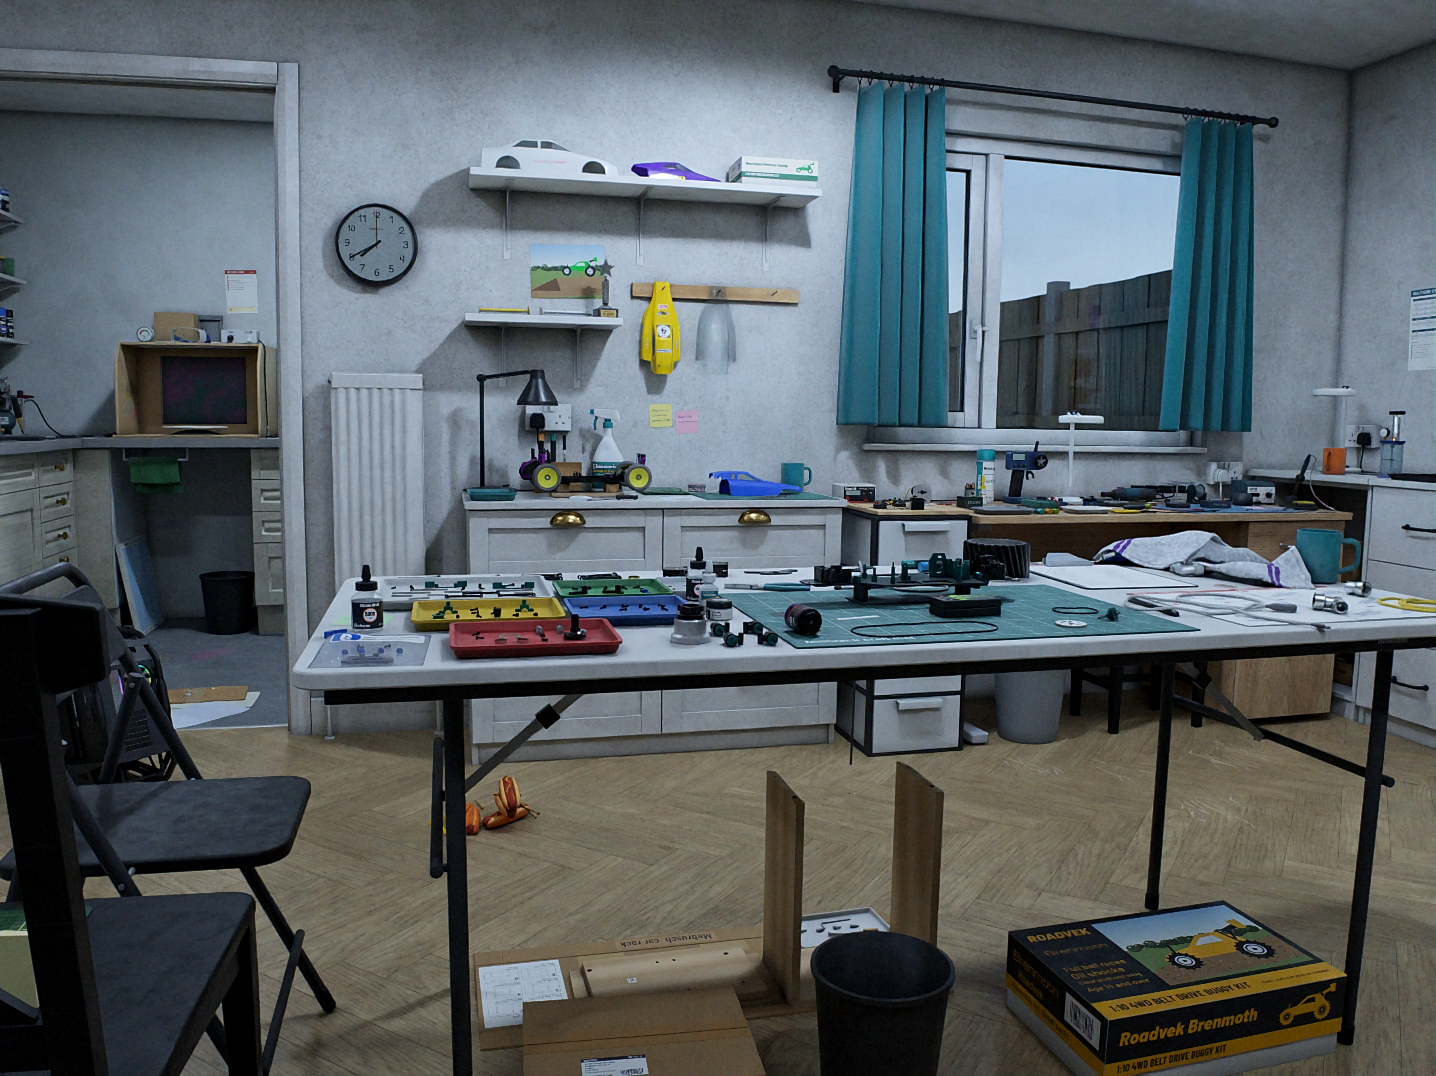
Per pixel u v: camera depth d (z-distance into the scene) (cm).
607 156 349.5
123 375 480.3
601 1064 148.5
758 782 307.7
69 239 505.6
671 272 358.7
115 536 477.2
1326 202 418.7
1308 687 370.7
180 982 107.7
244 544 540.6
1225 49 398.4
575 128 346.1
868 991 166.8
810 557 335.0
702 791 299.7
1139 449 406.0
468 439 348.6
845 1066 151.3
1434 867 247.8
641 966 196.1
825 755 333.3
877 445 379.9
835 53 364.1
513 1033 178.0
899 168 357.0
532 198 345.2
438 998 189.5
